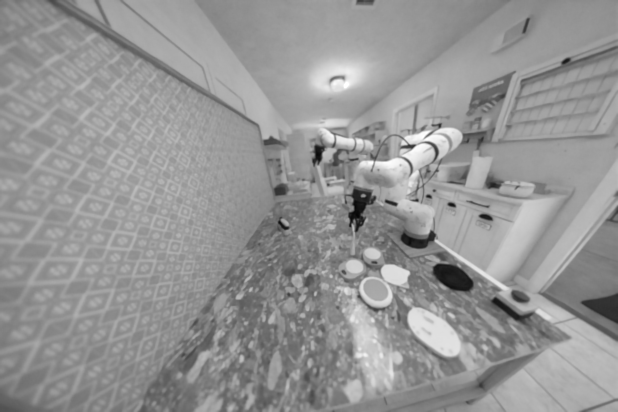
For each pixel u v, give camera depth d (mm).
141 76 417
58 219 249
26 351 203
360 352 387
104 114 327
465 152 1502
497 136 1178
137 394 320
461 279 545
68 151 269
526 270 1116
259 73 1701
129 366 315
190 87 613
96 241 294
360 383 330
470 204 1172
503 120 1126
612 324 838
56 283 238
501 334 385
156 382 353
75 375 243
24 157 222
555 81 865
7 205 204
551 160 930
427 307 481
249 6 924
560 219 920
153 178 427
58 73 264
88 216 287
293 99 2619
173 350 416
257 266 758
